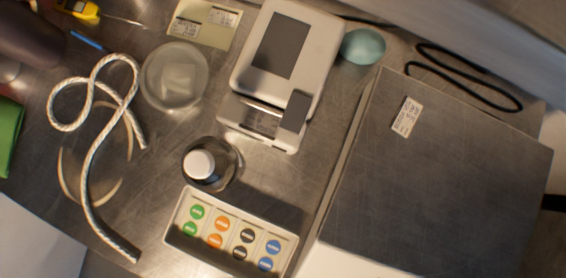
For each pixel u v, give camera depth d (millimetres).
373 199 429
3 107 539
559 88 87
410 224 425
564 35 72
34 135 552
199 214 535
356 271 453
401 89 442
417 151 434
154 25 570
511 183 430
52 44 523
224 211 538
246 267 529
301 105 421
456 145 435
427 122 438
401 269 420
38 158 548
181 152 549
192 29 566
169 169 547
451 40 95
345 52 526
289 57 430
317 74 428
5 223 782
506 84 560
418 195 429
